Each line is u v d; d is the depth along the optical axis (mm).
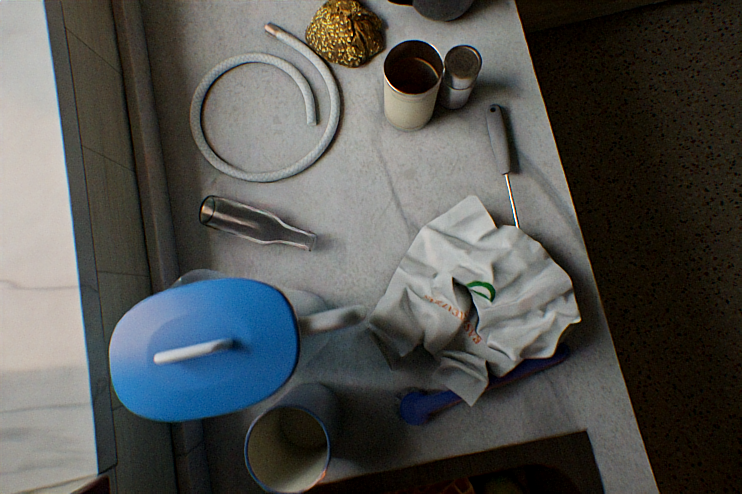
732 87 1503
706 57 1522
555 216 572
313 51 609
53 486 390
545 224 571
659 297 1418
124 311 472
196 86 622
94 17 544
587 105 1519
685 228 1445
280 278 578
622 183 1475
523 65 603
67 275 414
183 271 585
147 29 639
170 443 507
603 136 1501
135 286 504
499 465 529
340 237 582
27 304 412
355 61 598
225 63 610
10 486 390
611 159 1489
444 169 588
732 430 1354
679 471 1344
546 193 576
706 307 1407
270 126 608
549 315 490
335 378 556
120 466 416
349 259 577
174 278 564
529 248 510
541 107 593
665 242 1441
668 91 1512
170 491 488
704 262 1427
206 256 587
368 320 565
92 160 474
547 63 1548
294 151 601
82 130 468
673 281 1423
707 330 1397
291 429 544
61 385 400
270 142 605
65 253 418
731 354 1384
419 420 510
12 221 425
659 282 1424
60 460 391
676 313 1408
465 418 542
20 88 444
